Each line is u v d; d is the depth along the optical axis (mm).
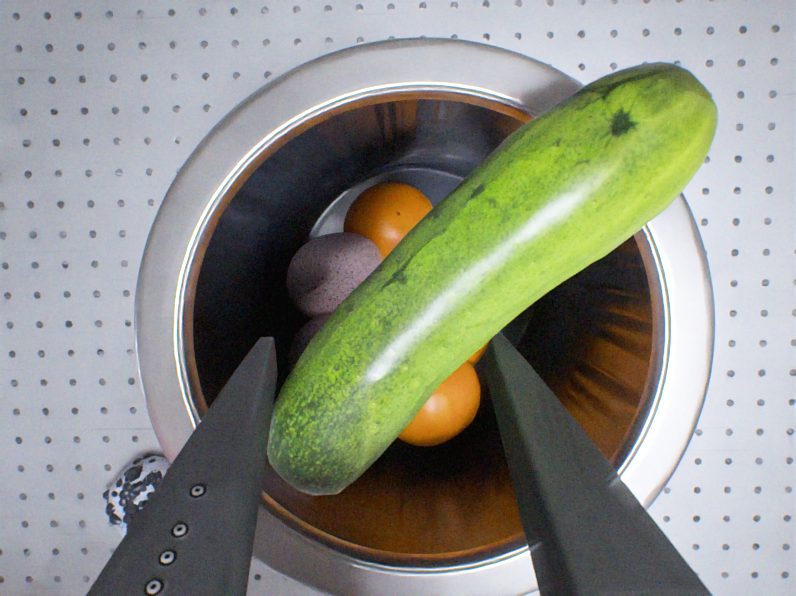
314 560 256
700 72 488
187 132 502
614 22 486
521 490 157
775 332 506
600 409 321
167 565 121
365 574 256
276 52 494
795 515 520
